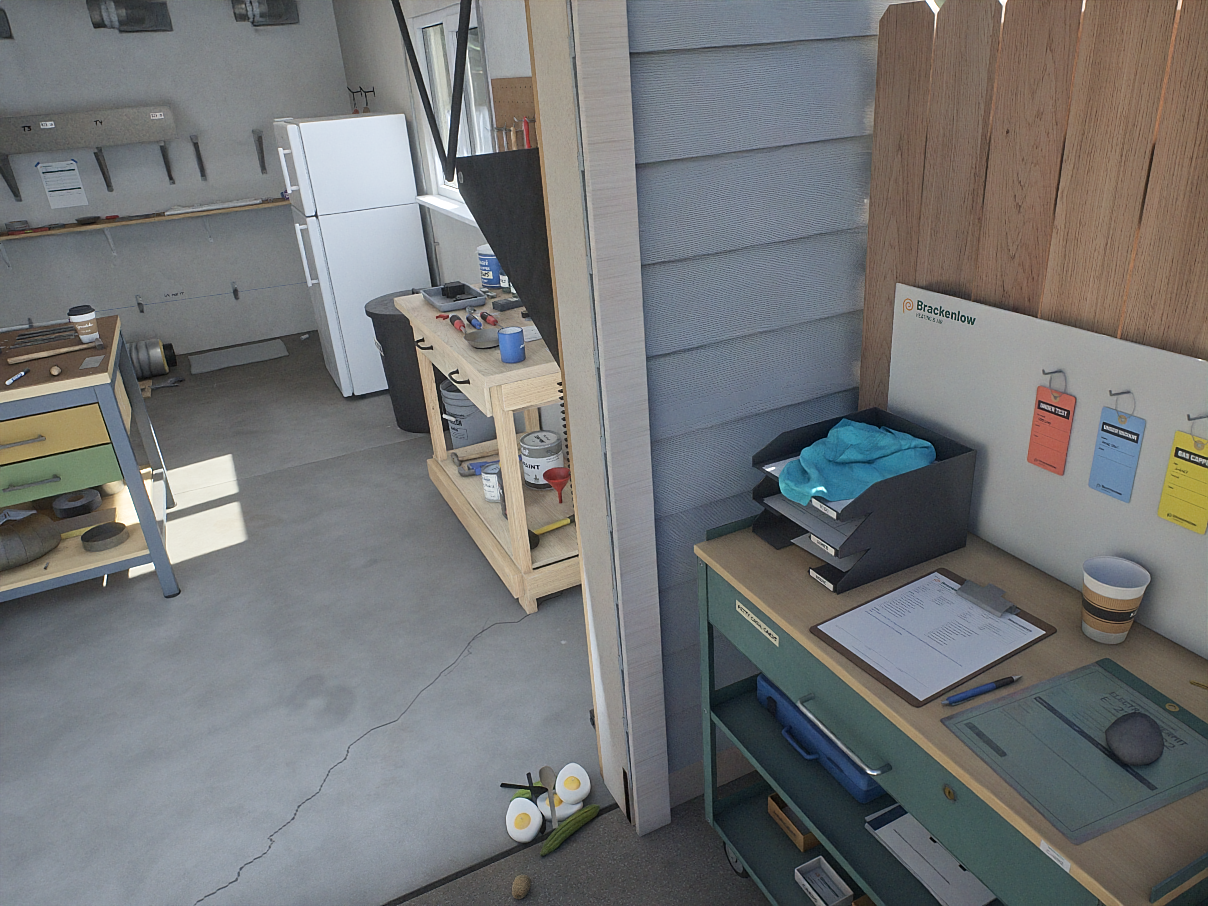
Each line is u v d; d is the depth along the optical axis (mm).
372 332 4979
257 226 6191
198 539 3645
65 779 2406
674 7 1437
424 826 2167
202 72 5722
